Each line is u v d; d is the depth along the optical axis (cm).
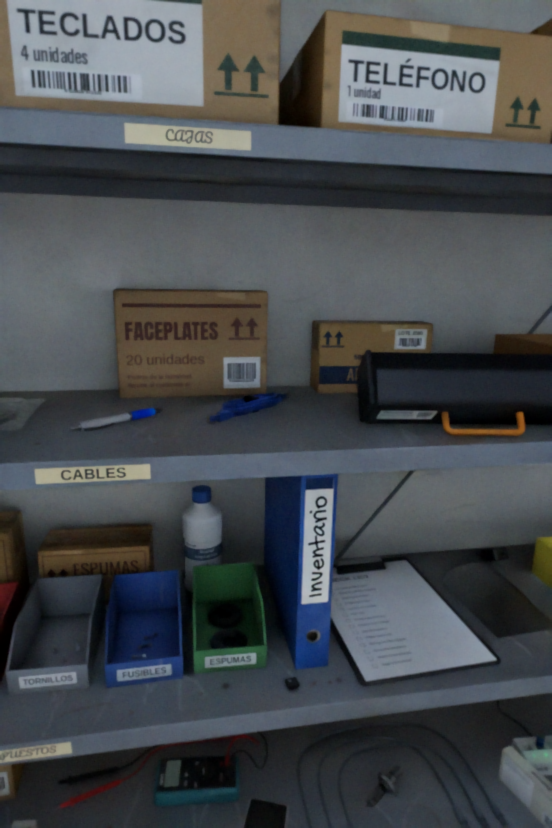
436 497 113.7
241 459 61.5
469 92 62.2
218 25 55.6
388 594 97.1
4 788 97.8
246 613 91.0
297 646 77.8
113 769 104.1
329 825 94.3
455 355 72.0
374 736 113.1
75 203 87.3
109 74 55.5
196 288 94.1
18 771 101.1
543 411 70.6
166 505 103.4
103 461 58.7
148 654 80.8
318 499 72.3
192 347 86.6
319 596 76.3
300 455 62.6
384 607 93.3
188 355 86.8
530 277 104.8
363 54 58.9
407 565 107.0
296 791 101.3
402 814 97.4
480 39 60.9
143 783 102.3
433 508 114.3
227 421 74.5
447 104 62.0
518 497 117.4
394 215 97.0
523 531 120.0
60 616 89.3
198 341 86.5
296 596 76.4
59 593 88.3
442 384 68.5
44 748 66.5
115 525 102.6
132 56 55.3
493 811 97.5
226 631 84.3
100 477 59.0
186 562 96.1
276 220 93.6
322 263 96.9
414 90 60.9
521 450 67.8
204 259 93.1
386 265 99.1
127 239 90.1
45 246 88.1
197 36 55.6
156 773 101.5
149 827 94.3
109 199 88.1
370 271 98.8
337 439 67.3
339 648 83.5
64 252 88.9
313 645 78.2
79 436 66.5
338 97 59.5
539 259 104.1
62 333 92.1
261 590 98.4
